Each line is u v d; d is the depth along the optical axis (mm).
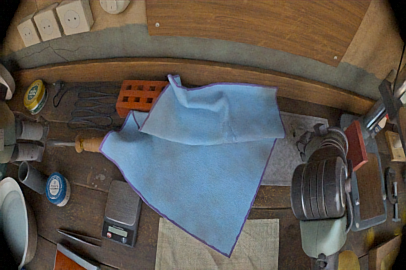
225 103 492
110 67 491
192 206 410
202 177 437
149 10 366
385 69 397
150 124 446
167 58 489
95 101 501
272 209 419
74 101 505
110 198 385
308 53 419
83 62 478
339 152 249
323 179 212
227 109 481
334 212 199
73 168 423
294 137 488
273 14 354
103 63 478
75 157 435
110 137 384
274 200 427
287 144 484
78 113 489
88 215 382
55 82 527
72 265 306
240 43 449
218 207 412
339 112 553
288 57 463
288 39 399
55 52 452
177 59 489
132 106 453
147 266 353
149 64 486
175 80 481
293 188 242
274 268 361
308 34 376
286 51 428
